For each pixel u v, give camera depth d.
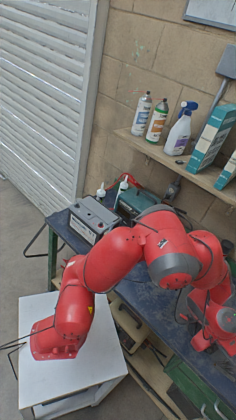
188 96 1.062
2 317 1.633
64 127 1.708
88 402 1.218
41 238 2.242
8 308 1.687
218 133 0.869
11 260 1.991
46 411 1.148
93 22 1.160
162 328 0.945
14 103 2.073
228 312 0.673
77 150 1.658
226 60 0.875
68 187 1.988
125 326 1.323
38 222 2.393
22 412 0.753
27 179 2.475
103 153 1.604
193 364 0.865
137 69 1.185
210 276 0.545
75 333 0.573
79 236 1.209
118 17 1.147
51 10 1.367
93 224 1.085
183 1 0.932
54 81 1.595
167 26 1.009
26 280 1.881
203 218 1.258
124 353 1.419
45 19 1.436
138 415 1.379
